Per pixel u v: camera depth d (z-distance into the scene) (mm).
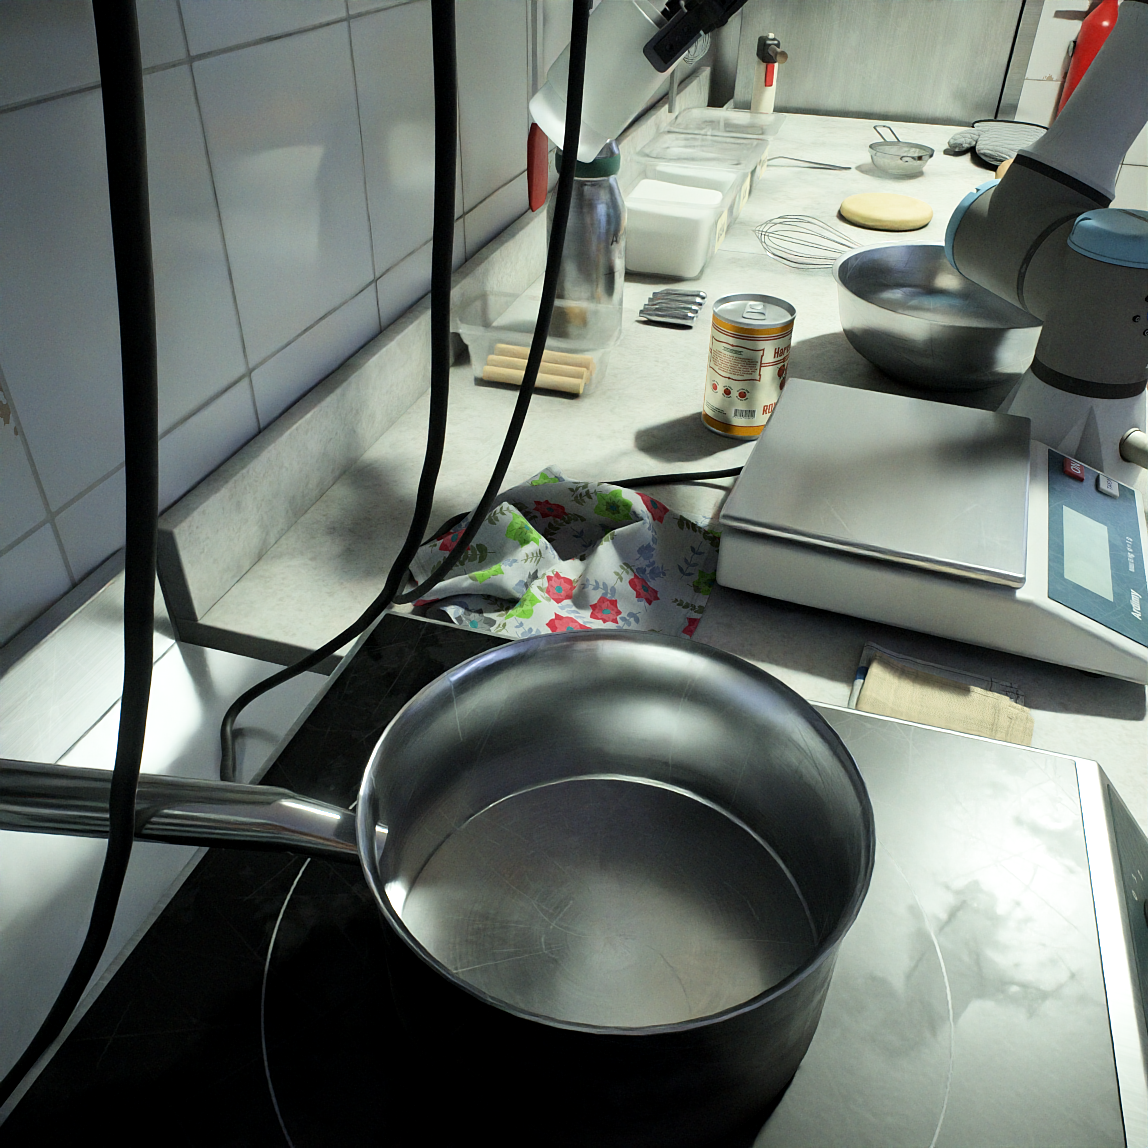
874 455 731
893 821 424
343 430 826
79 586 587
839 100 2032
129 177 182
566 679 399
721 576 693
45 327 536
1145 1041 353
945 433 760
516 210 1185
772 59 1806
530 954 365
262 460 718
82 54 525
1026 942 377
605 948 367
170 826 311
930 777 444
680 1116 294
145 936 374
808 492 687
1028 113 2898
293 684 631
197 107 618
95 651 589
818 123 1964
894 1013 354
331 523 781
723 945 369
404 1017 327
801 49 2001
